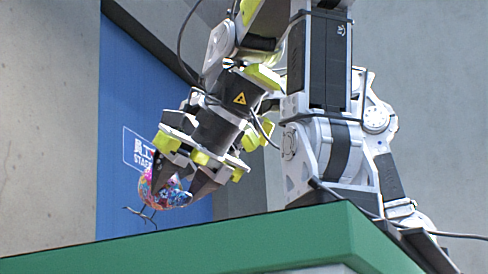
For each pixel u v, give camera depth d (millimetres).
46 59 2261
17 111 2085
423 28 3715
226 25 1000
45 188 2131
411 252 654
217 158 1036
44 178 2136
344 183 810
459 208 3357
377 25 3825
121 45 2839
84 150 2351
